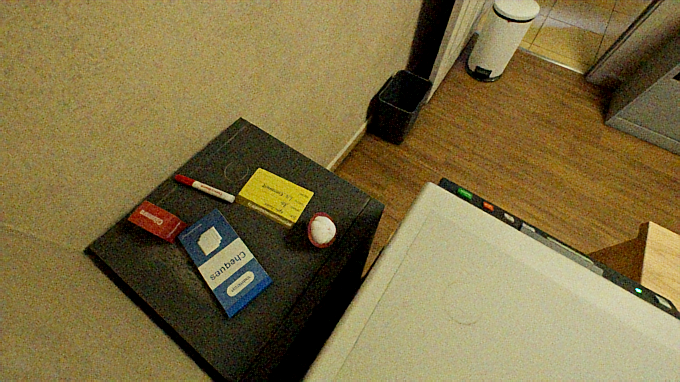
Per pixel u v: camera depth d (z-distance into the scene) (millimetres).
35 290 327
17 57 336
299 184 577
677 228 1414
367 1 942
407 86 1561
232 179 579
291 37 720
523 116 1763
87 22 373
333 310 857
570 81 1931
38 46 346
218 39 548
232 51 590
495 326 333
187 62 519
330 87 1031
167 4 442
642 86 1561
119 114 466
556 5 2397
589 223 1416
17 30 325
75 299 369
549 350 322
